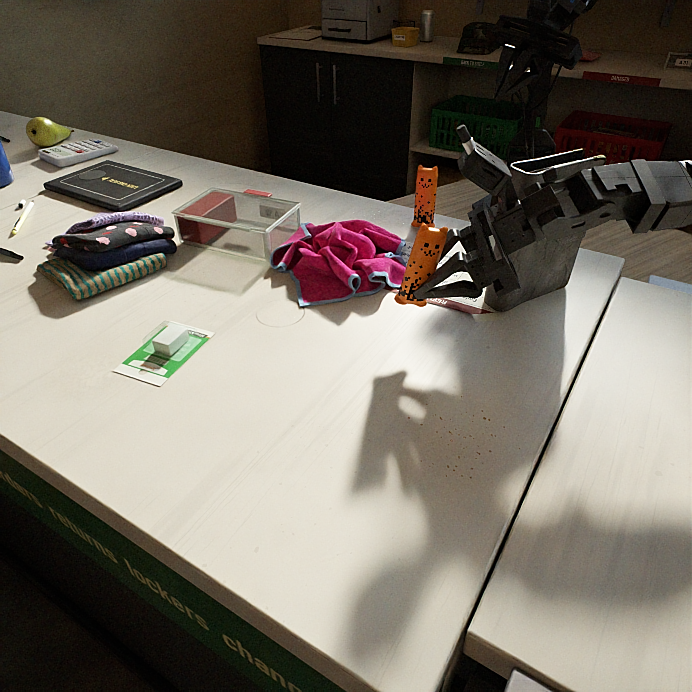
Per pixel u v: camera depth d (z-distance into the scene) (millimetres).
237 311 734
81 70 2100
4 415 582
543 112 1170
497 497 492
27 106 1974
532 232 573
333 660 385
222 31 2619
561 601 417
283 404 591
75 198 1037
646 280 1037
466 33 2240
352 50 2407
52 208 1009
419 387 610
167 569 583
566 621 405
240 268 825
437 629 401
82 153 1201
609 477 509
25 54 1913
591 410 578
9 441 554
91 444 548
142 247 814
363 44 2444
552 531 464
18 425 570
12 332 701
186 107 2582
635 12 2163
